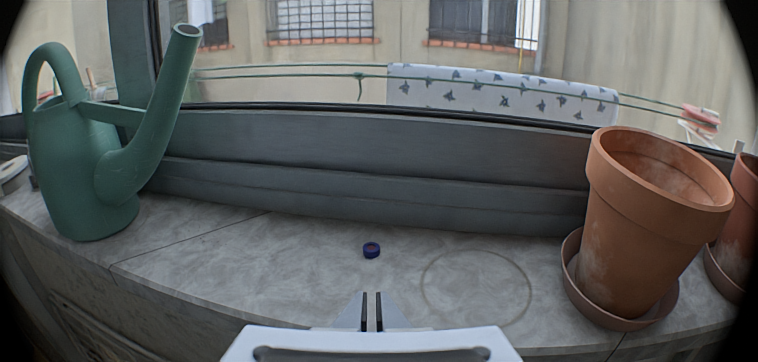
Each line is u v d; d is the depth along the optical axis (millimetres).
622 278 165
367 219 295
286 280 237
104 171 233
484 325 199
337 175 280
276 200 304
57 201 225
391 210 286
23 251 684
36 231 260
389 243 275
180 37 174
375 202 286
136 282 225
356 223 298
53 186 217
